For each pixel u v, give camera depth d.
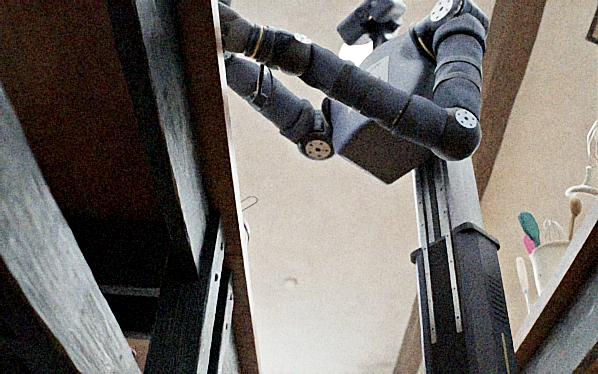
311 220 4.523
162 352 0.963
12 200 0.358
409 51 1.272
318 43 3.300
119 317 1.248
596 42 2.446
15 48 0.868
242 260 1.278
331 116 1.424
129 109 0.958
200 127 0.984
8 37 0.852
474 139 1.011
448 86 1.073
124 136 1.006
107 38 0.852
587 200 4.215
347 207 4.387
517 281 5.070
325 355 6.306
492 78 3.140
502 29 2.918
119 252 1.131
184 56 0.874
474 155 3.595
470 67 1.102
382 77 1.287
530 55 3.014
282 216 4.500
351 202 4.341
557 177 4.043
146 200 1.136
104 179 1.094
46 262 0.408
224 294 1.265
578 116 3.607
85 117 0.975
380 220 4.489
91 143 1.022
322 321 5.727
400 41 1.346
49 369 0.466
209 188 1.101
